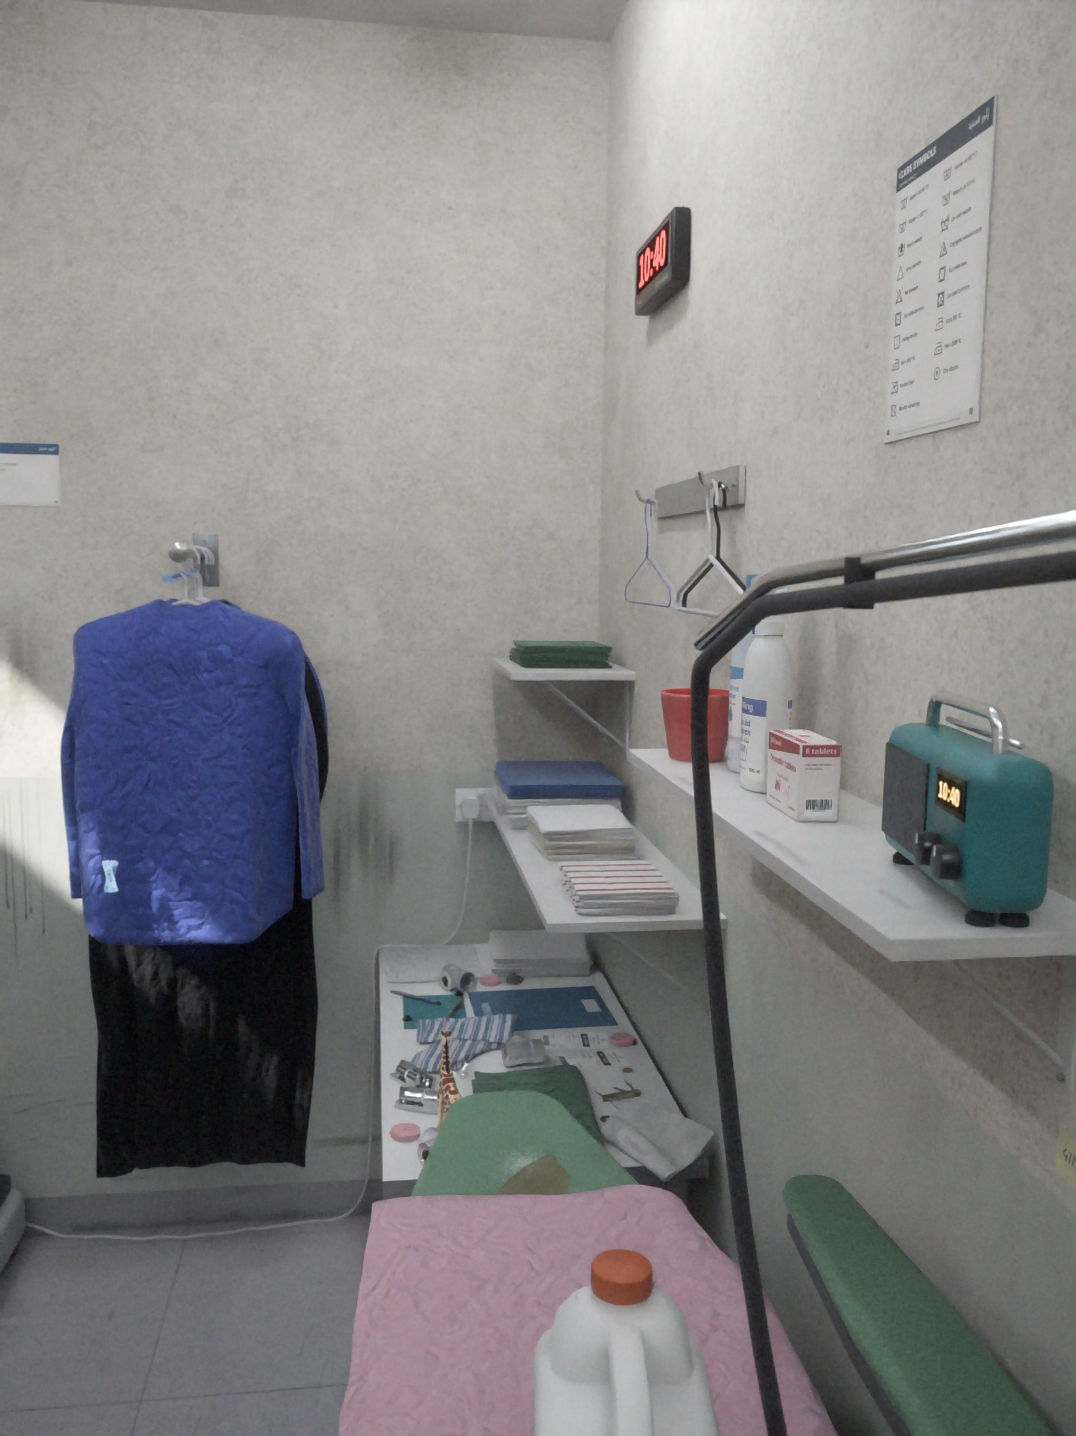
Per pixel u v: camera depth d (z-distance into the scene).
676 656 2.272
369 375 2.901
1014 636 1.073
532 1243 1.420
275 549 2.922
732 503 1.875
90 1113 3.036
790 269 1.644
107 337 2.805
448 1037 2.058
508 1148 1.658
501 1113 1.765
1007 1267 1.088
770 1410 0.874
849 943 1.449
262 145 2.799
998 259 1.097
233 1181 3.112
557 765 2.833
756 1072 1.805
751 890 1.826
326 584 2.950
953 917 0.925
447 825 3.071
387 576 2.969
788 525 1.657
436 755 3.044
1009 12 1.076
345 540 2.943
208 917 2.645
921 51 1.249
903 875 1.051
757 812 1.317
